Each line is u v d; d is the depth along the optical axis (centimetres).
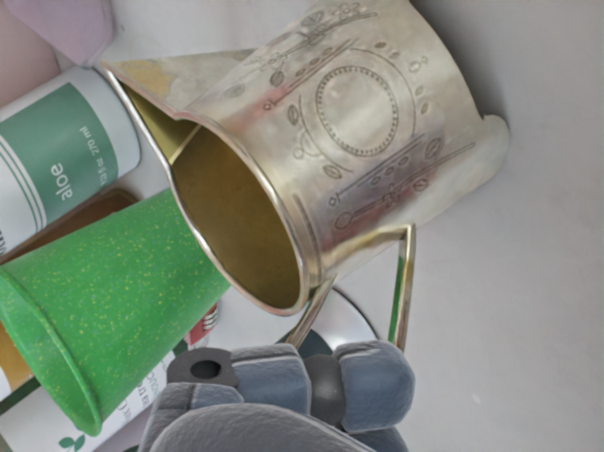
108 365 42.0
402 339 27.0
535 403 35.5
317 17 28.2
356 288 41.5
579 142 27.1
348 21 27.6
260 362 20.9
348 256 27.1
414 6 29.5
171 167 29.6
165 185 52.2
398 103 26.7
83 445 58.7
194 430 15.3
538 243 30.7
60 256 42.9
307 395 20.6
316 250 26.1
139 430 65.1
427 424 42.9
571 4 24.9
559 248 30.0
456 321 36.7
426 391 41.4
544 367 33.9
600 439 33.6
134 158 52.0
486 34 27.7
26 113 49.1
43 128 48.8
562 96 26.7
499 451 39.3
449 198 29.1
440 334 38.1
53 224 59.6
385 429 22.5
